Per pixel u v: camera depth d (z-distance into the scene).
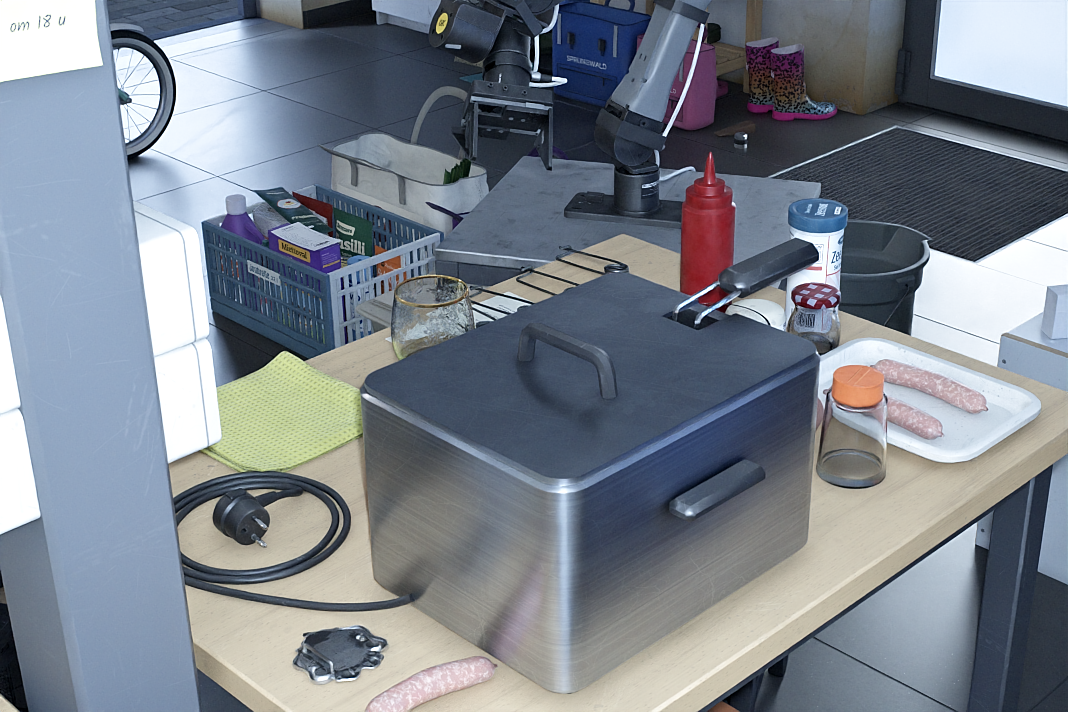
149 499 1.148
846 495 1.450
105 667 1.167
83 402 1.083
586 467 1.116
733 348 1.276
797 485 1.303
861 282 3.381
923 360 1.650
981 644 1.718
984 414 1.574
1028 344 2.779
